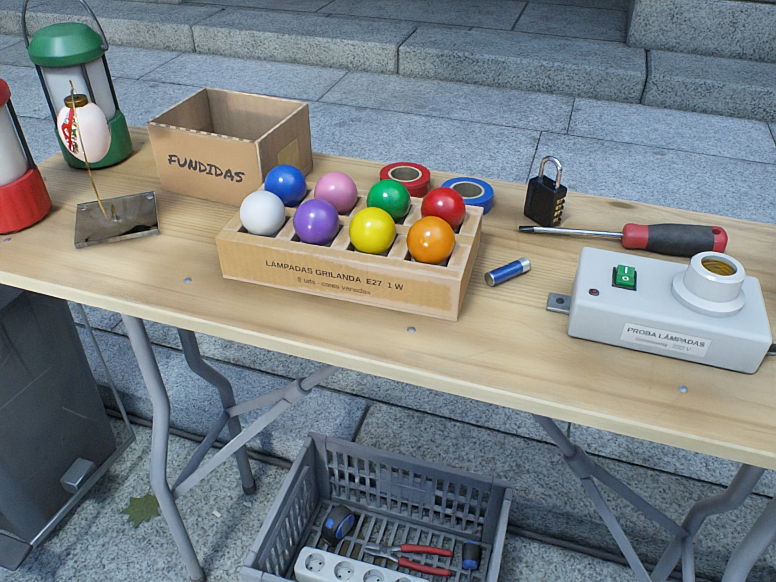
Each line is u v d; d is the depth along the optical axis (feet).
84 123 1.890
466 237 1.939
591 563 3.981
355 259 1.849
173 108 2.414
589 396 1.641
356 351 1.776
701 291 1.673
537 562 3.991
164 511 3.312
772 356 1.753
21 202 2.206
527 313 1.903
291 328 1.852
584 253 1.906
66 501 4.122
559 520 3.985
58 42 2.307
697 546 3.731
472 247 1.933
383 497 4.372
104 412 4.334
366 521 4.219
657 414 1.592
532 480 4.097
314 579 3.754
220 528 4.184
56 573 3.927
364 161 2.680
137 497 4.367
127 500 4.347
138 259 2.127
